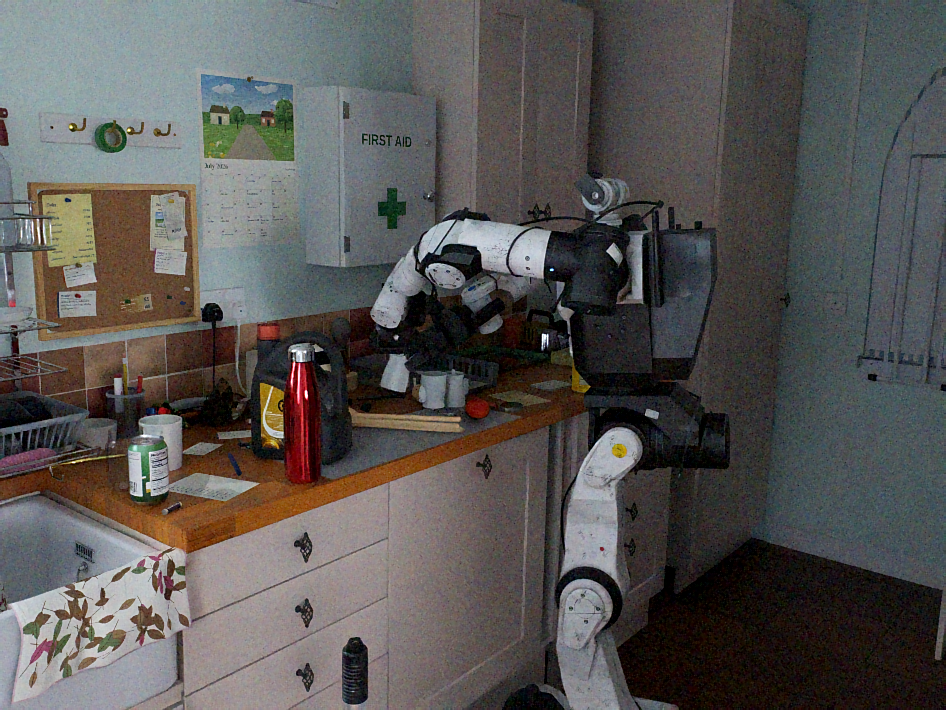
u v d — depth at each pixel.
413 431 2.066
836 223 3.498
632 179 3.226
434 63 2.602
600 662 1.938
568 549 1.917
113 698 1.416
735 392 3.390
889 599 3.339
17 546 1.702
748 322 3.388
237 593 1.603
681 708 2.621
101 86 1.932
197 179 2.144
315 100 2.330
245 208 2.255
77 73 1.889
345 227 2.331
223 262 2.232
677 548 3.311
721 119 2.993
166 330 2.132
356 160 2.330
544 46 2.736
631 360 1.750
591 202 1.765
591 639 1.891
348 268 2.564
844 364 3.550
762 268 3.435
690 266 1.690
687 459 1.803
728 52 2.949
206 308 2.189
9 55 1.780
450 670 2.153
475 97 2.528
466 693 2.205
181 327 2.163
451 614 2.127
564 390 2.502
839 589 3.411
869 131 3.381
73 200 1.906
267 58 2.254
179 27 2.056
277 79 2.282
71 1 1.860
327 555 1.766
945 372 3.318
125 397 1.952
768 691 2.718
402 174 2.469
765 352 3.579
